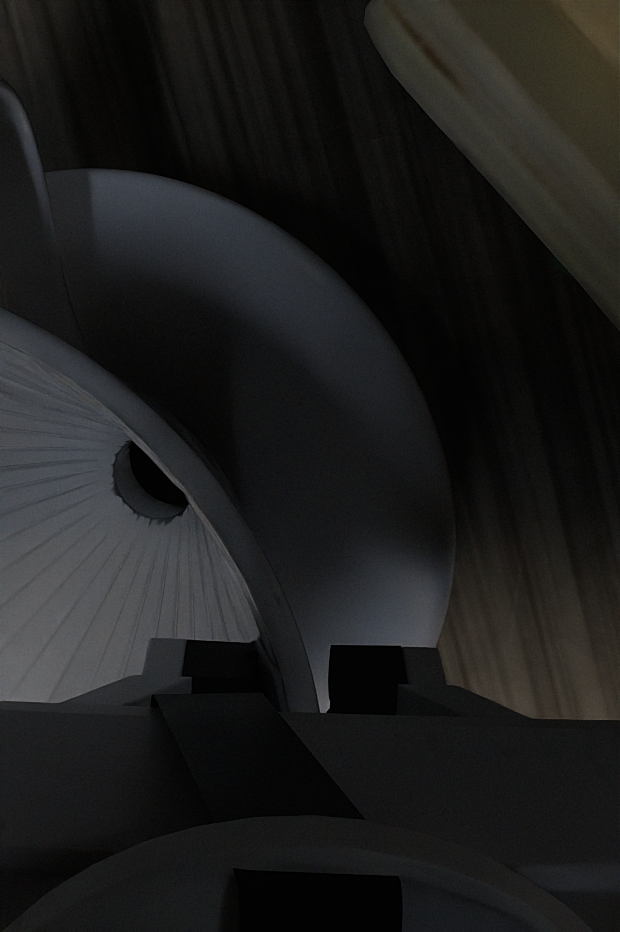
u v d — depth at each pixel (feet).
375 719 0.639
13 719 0.622
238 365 0.927
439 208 1.006
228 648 0.790
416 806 0.569
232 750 0.560
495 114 0.545
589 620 1.059
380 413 0.916
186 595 0.976
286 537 0.948
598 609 1.055
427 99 0.551
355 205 1.021
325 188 1.023
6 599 0.989
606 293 0.552
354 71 0.996
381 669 0.771
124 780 0.579
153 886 0.438
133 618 0.993
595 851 0.542
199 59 1.021
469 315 1.021
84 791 0.570
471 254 1.009
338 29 0.991
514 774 0.595
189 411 0.940
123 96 1.043
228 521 0.695
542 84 0.560
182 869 0.439
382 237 1.022
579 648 1.067
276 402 0.927
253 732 0.588
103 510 1.035
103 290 0.937
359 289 1.037
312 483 0.936
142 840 0.539
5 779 0.575
